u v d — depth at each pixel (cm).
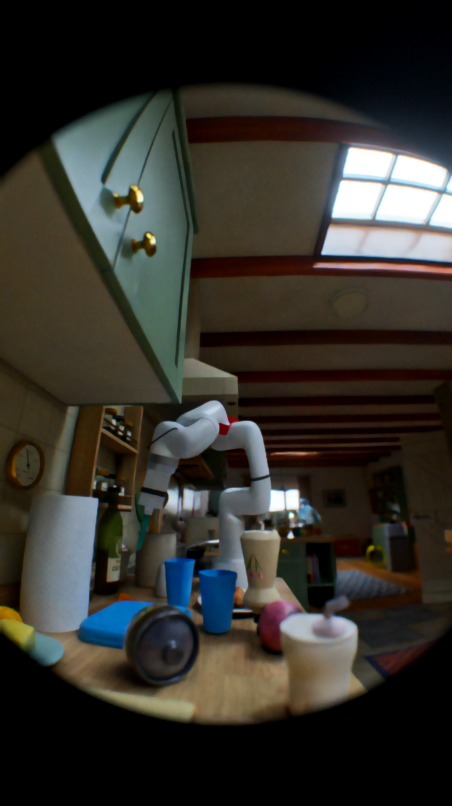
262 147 100.8
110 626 39.8
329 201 119.4
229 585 47.5
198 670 32.1
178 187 73.1
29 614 39.3
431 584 276.8
